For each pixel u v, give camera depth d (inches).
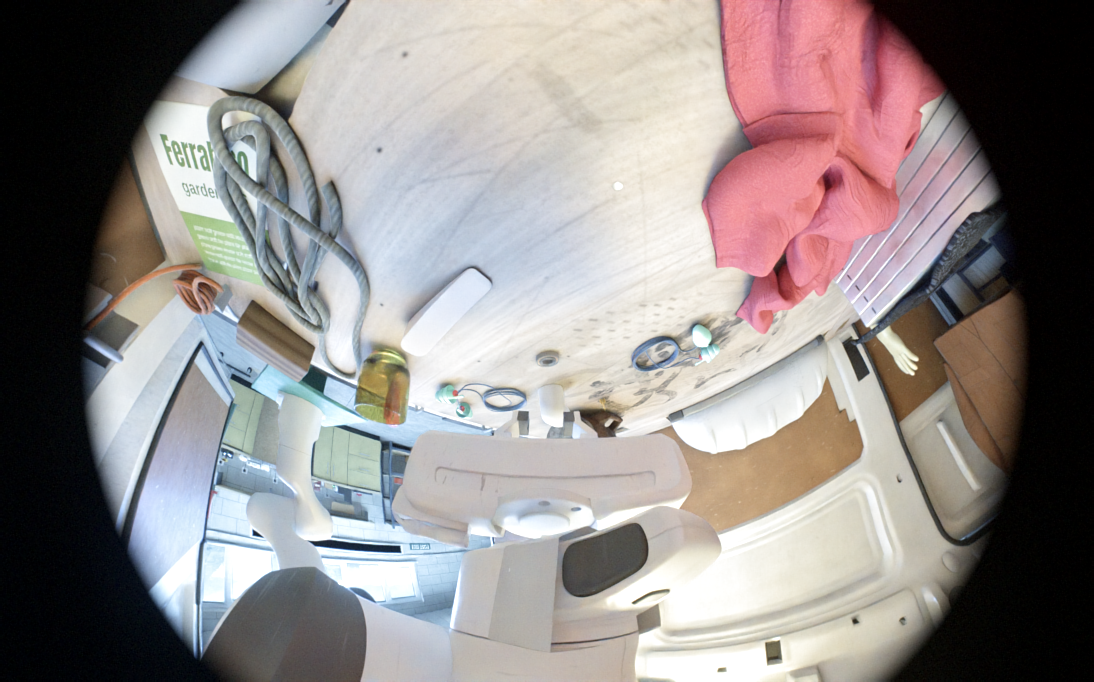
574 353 13.61
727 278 9.66
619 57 2.33
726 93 2.56
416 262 7.24
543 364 13.59
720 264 8.50
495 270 8.29
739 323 13.28
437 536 3.98
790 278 7.70
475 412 19.32
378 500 103.17
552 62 2.53
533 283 9.09
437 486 4.91
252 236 2.95
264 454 34.60
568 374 15.59
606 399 20.41
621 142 4.71
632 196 6.31
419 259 7.17
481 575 2.53
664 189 6.03
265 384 11.39
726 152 4.40
